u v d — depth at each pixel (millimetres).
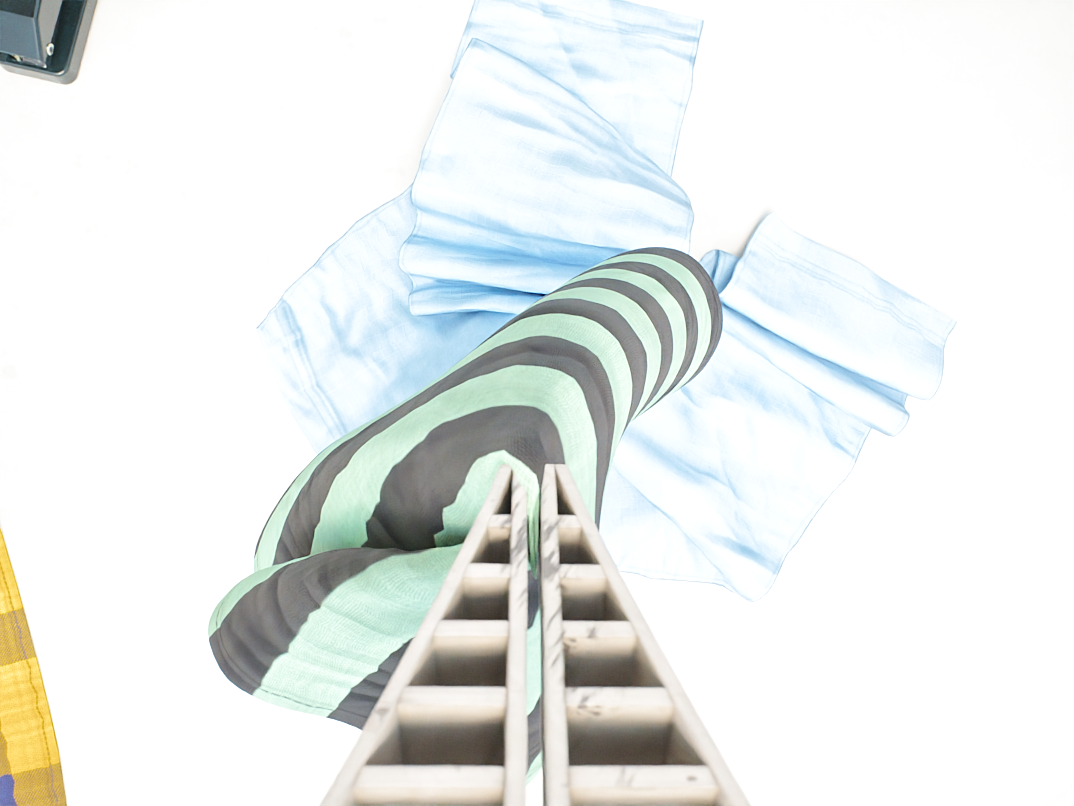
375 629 186
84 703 509
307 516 253
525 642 108
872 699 553
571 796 93
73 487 518
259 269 539
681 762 101
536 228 509
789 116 580
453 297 518
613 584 116
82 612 513
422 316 537
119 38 543
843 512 561
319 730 520
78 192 533
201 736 513
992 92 596
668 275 304
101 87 539
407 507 184
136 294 531
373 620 182
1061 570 572
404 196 550
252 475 528
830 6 590
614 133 535
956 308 580
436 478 167
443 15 564
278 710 518
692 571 547
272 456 530
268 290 539
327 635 196
